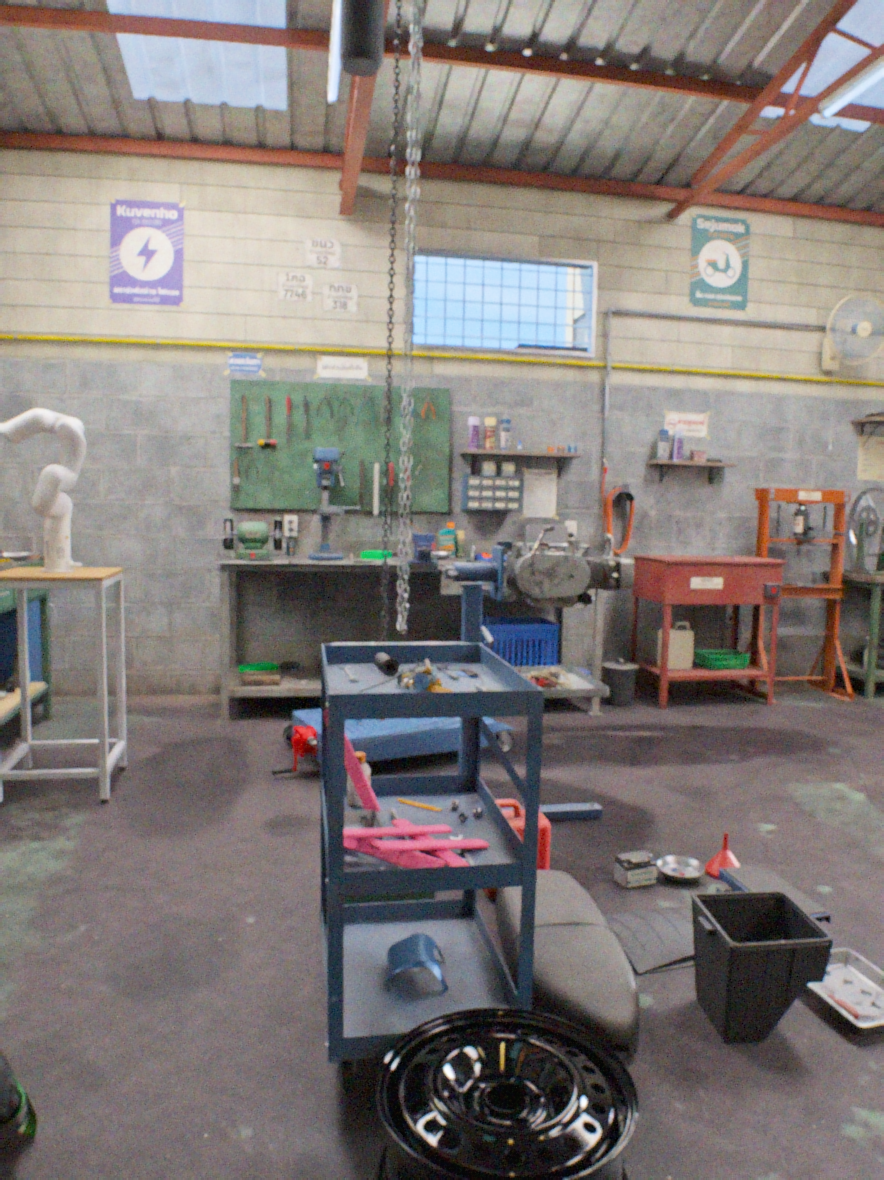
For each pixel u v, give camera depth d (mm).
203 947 2094
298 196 4774
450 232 4946
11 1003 1812
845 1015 1773
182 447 4786
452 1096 1330
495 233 4993
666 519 5344
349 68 2110
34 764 3528
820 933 1740
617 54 3918
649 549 5343
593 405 5188
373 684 1755
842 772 3659
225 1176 1350
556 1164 1179
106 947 2073
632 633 5248
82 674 4810
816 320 5411
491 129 4525
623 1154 1420
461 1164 1180
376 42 2063
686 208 4979
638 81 4018
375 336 4929
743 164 4304
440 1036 1508
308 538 4965
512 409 5102
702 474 5357
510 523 5167
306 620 5006
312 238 4809
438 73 4059
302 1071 1630
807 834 2930
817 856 2735
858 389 5511
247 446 4767
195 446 4799
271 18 3667
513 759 3794
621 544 5307
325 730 2004
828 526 5554
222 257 4734
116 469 4735
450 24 3720
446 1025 1518
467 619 2910
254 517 4896
